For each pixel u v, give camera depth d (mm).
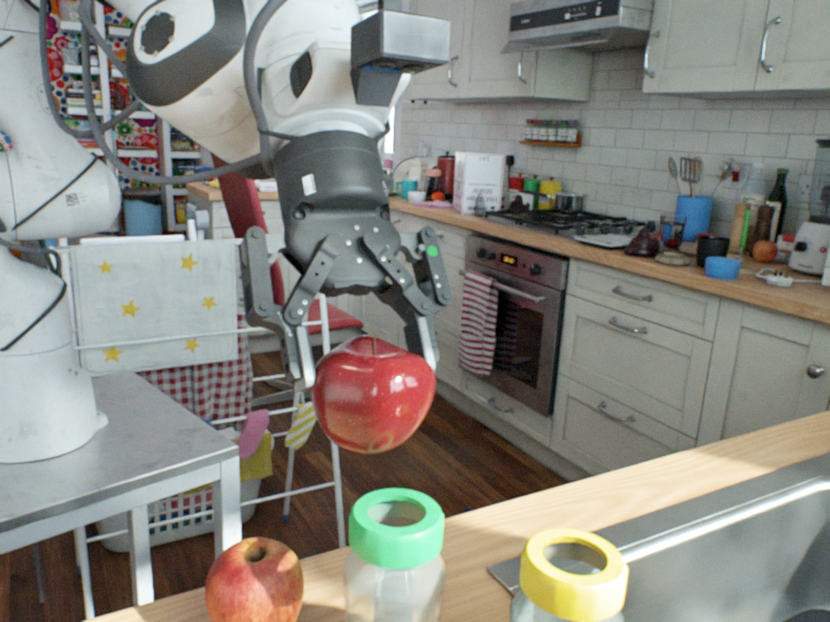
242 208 2760
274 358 3721
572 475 2524
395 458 2663
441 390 3300
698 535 639
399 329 3494
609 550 393
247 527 2169
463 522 639
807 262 1913
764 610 727
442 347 3153
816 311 1577
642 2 2216
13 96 780
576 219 2624
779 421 1734
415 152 4314
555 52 2822
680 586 640
